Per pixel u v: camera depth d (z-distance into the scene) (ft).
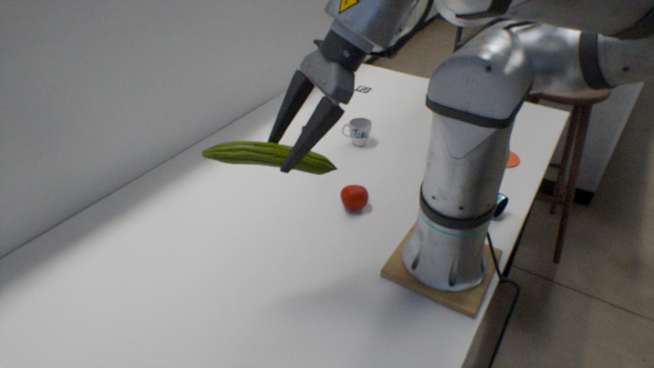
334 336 2.440
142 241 3.032
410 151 3.988
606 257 6.403
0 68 2.549
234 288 2.707
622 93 6.258
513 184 3.593
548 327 5.437
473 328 2.487
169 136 3.779
